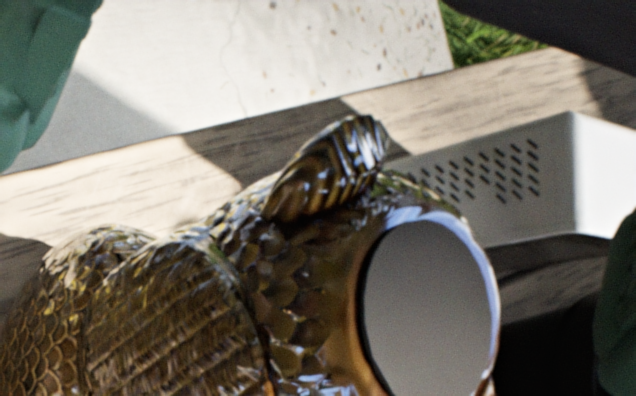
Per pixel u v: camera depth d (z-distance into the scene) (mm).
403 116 417
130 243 256
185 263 186
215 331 177
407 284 179
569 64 493
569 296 484
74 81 1337
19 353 258
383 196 183
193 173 350
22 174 311
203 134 354
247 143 365
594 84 506
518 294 459
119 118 1378
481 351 191
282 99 1559
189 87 1452
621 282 145
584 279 492
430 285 183
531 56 474
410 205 183
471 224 358
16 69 129
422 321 181
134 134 1391
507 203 346
